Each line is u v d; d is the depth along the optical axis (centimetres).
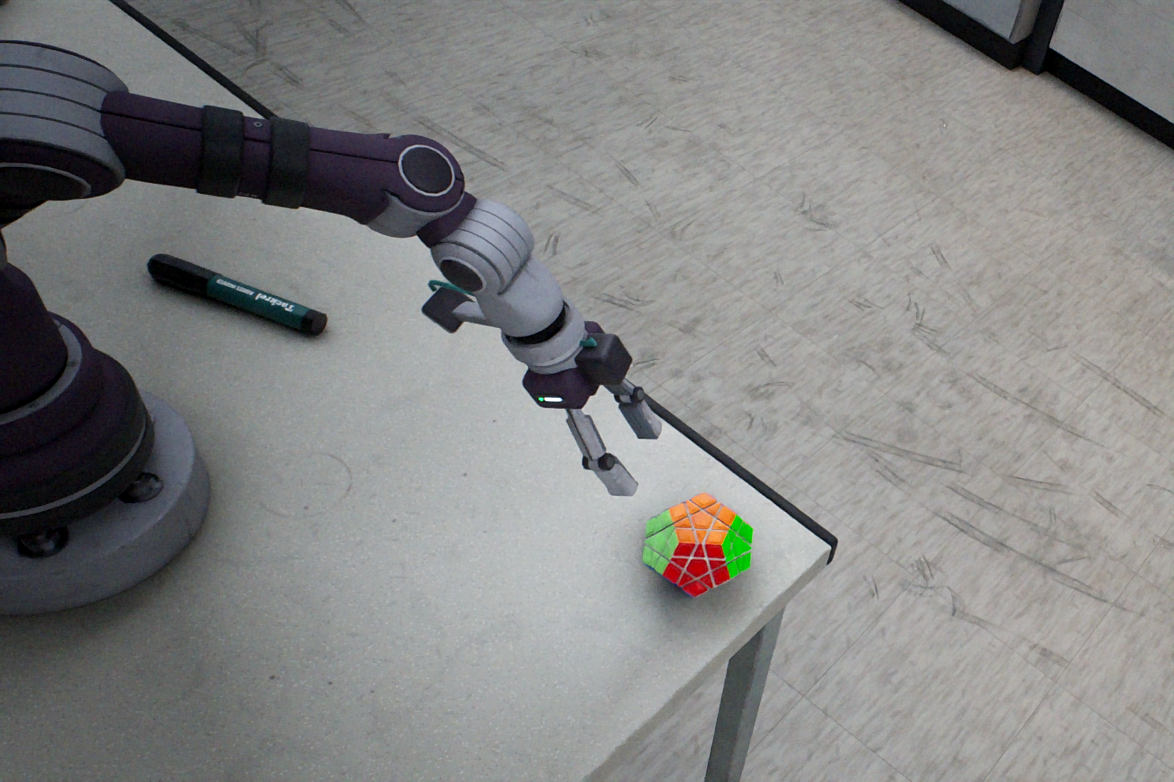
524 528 85.6
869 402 217.7
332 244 98.2
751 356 216.9
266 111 106.3
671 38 277.6
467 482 86.8
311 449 84.9
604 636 81.8
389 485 84.8
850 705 175.4
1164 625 202.7
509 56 255.4
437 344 94.5
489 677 77.5
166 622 73.9
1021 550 204.7
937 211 262.6
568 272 217.7
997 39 309.7
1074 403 233.6
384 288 96.7
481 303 61.6
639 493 90.5
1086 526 212.8
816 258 240.3
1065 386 236.2
